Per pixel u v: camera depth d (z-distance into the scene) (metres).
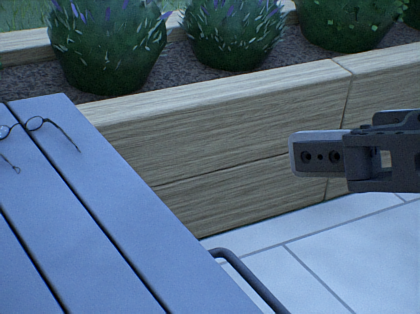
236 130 1.835
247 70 2.002
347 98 2.005
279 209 2.079
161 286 0.979
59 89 1.807
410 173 0.311
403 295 1.872
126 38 1.708
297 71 1.930
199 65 2.001
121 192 1.142
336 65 1.987
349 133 0.336
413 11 2.351
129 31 1.708
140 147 1.698
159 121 1.690
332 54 2.157
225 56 1.947
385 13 2.081
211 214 1.940
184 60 2.016
